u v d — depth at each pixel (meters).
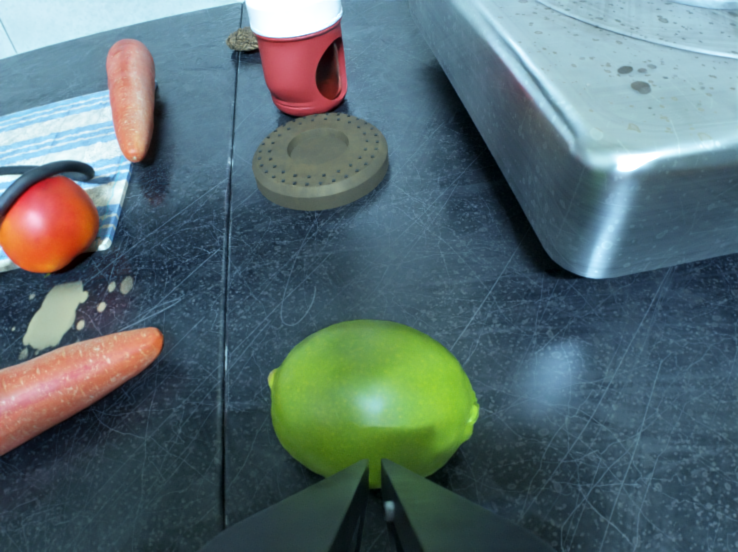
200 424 0.213
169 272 0.275
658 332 0.221
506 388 0.211
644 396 0.202
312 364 0.159
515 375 0.215
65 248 0.259
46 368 0.201
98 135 0.374
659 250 0.198
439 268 0.259
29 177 0.245
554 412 0.202
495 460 0.192
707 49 0.207
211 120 0.377
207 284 0.266
